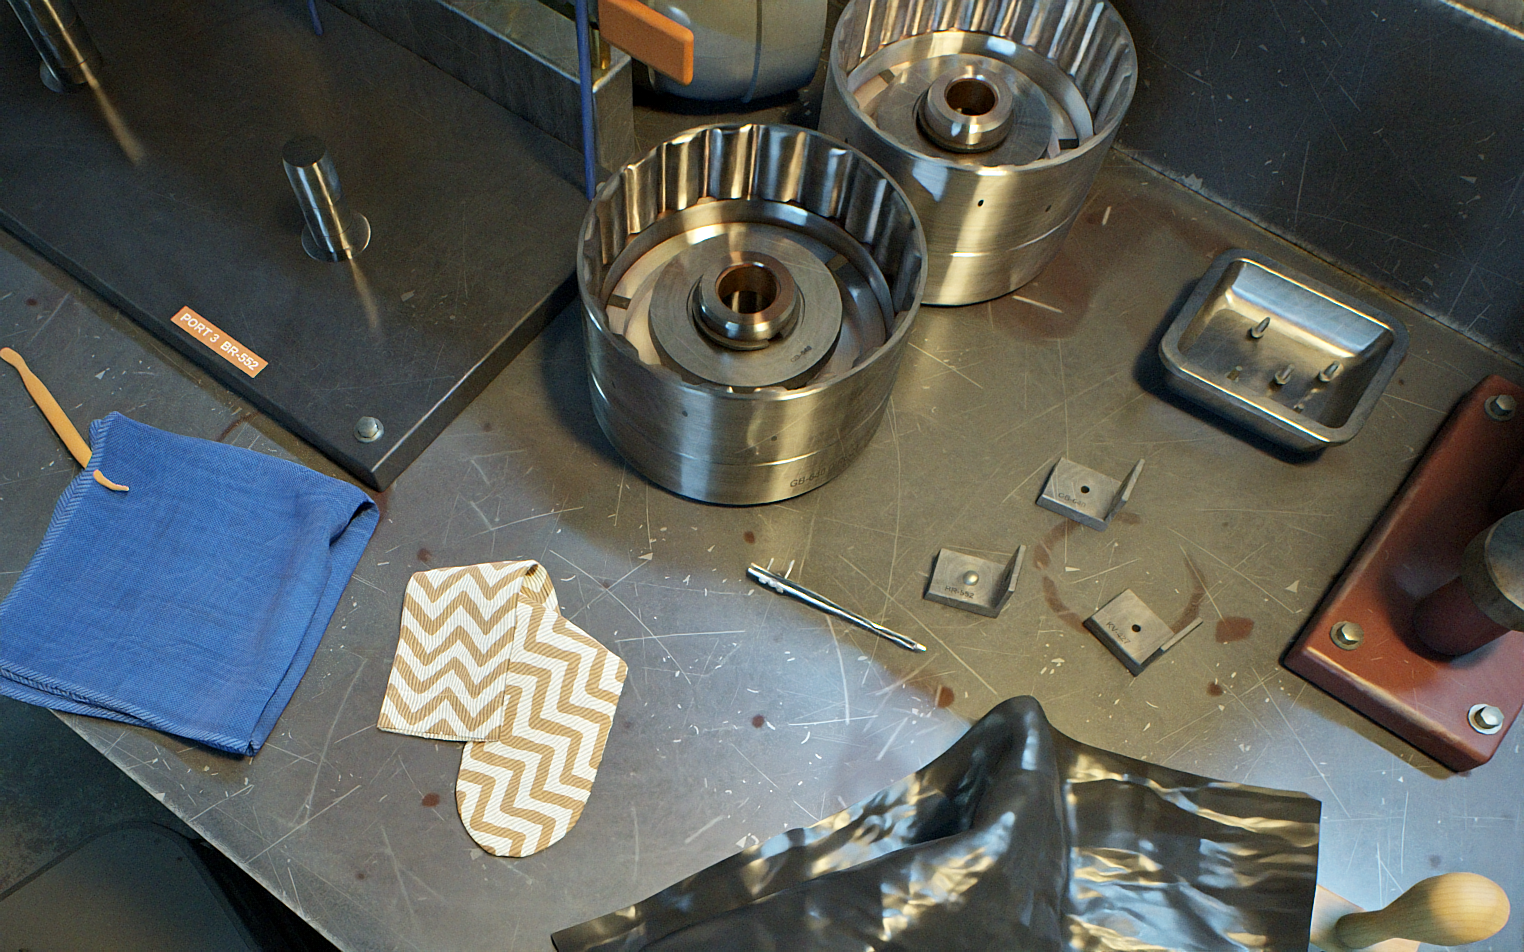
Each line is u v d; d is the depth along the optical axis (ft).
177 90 1.511
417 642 1.296
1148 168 1.513
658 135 1.543
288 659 1.256
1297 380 1.391
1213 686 1.281
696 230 1.374
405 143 1.477
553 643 1.241
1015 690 1.284
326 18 1.547
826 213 1.327
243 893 3.617
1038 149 1.346
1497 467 1.303
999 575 1.304
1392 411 1.391
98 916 3.365
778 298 1.246
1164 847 1.198
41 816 4.334
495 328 1.384
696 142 1.253
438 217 1.438
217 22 1.547
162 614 1.308
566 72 1.364
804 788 1.252
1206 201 1.494
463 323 1.387
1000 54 1.437
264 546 1.333
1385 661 1.231
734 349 1.267
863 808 1.220
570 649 1.243
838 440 1.272
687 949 1.120
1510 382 1.340
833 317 1.276
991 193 1.256
